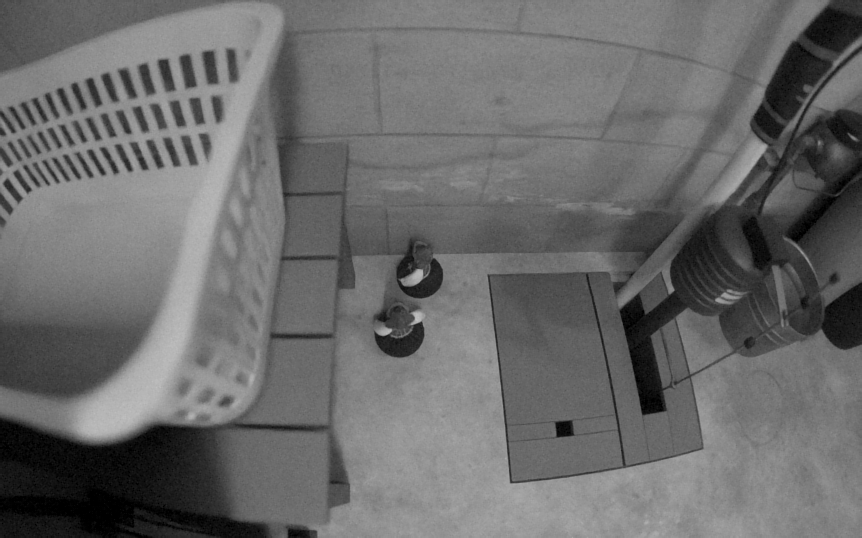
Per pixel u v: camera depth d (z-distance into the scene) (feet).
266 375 1.513
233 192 0.861
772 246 1.642
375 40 1.774
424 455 2.691
